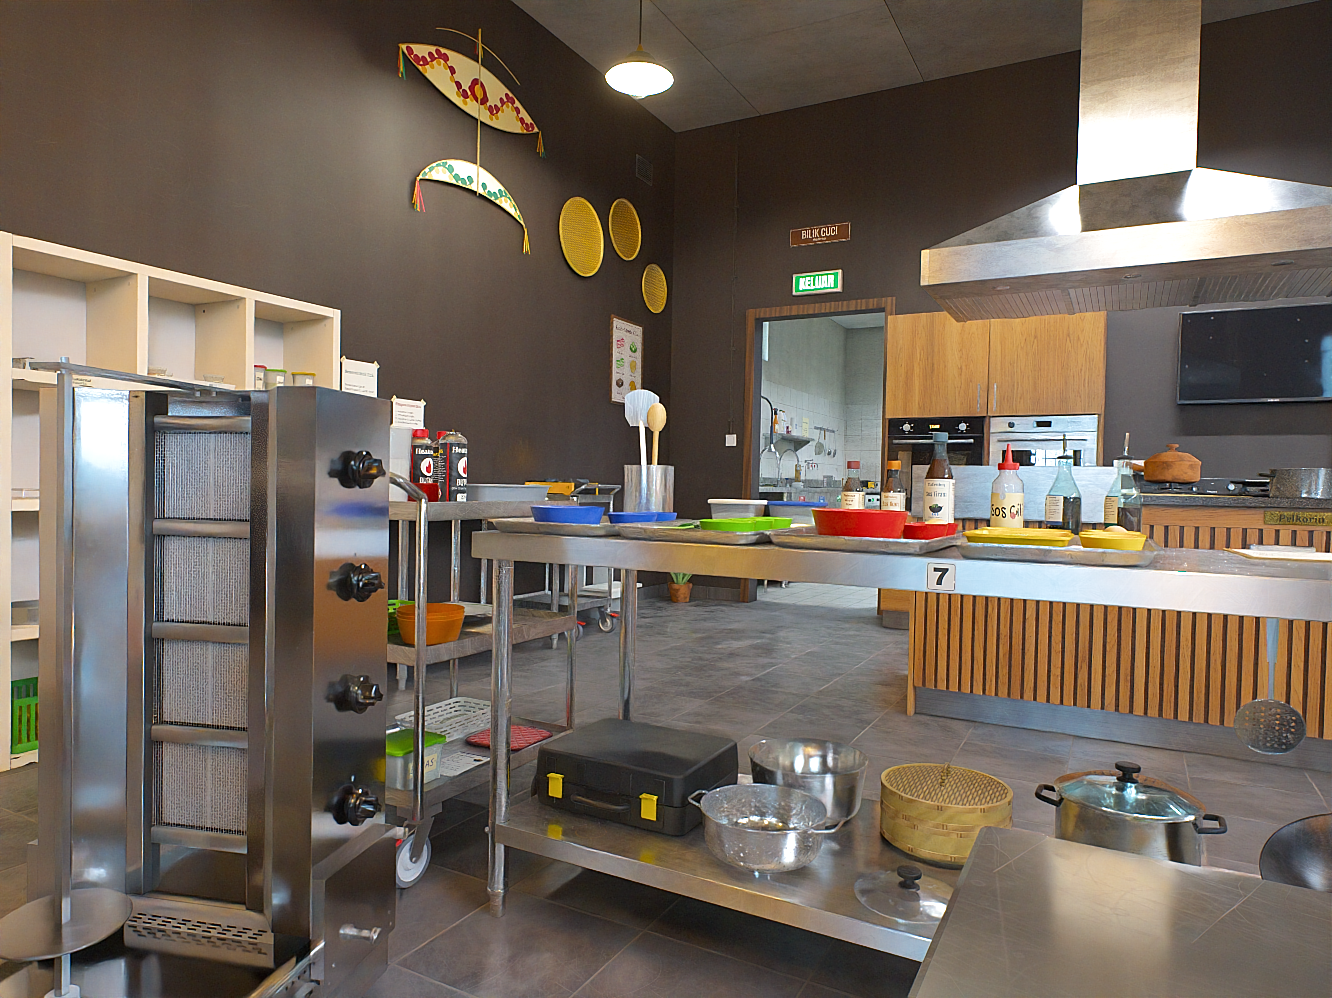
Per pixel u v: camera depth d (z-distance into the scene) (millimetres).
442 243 4566
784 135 6396
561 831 1706
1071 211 3226
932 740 3052
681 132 6815
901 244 5986
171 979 1270
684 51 5553
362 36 4057
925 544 1331
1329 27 4823
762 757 1929
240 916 1385
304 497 1277
